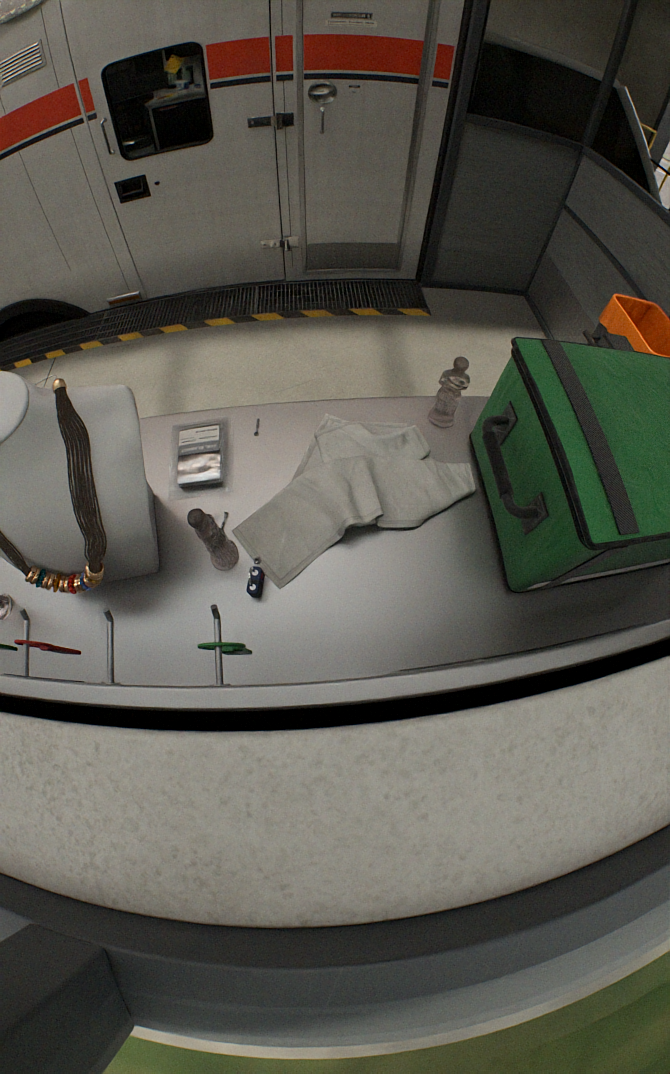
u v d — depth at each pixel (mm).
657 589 479
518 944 112
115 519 355
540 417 355
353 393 1644
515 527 435
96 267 1597
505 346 1804
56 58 527
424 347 1765
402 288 1936
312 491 490
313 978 106
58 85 653
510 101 3241
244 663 435
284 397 1626
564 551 340
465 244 1694
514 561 443
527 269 1818
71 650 326
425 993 102
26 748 170
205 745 182
